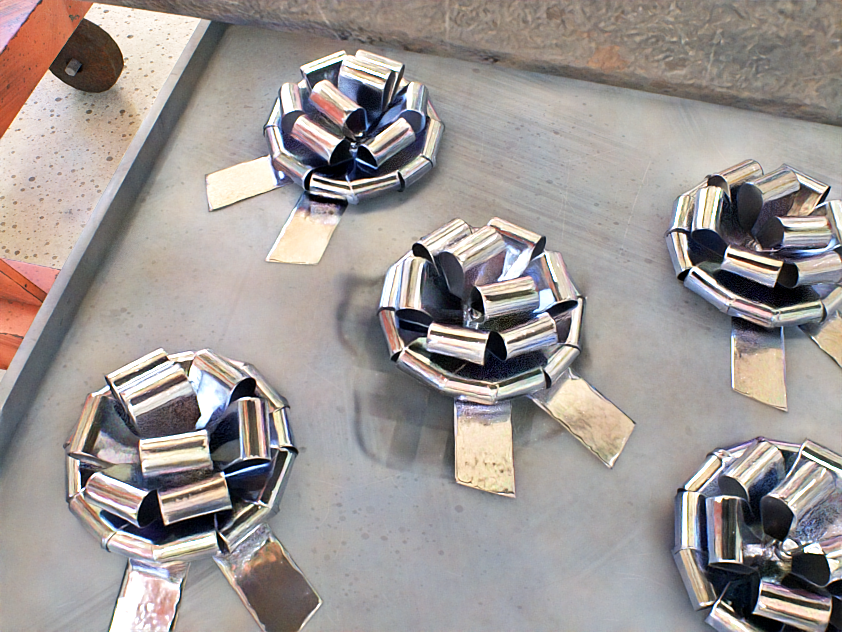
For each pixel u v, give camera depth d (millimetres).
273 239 610
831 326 583
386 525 497
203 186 635
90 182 868
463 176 648
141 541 463
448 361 532
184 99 671
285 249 604
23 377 512
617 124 685
